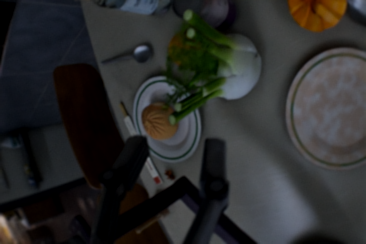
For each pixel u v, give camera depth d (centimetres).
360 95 27.1
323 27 27.3
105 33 61.3
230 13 34.9
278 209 36.3
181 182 31.4
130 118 57.0
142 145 13.8
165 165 52.0
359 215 26.7
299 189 33.9
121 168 11.8
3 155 146.6
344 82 28.6
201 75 25.8
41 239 421.7
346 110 28.6
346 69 27.8
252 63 32.7
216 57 31.7
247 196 40.1
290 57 33.9
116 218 9.7
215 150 12.5
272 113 36.5
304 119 32.3
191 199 29.6
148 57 51.0
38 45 80.8
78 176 194.2
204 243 7.7
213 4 30.2
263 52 36.5
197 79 25.6
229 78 31.5
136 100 53.1
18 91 105.3
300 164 33.8
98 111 80.9
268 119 37.0
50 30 76.8
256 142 38.5
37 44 79.9
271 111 36.6
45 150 181.0
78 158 67.7
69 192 277.1
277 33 34.7
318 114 31.4
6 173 141.7
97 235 7.8
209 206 9.1
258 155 38.4
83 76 80.9
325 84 30.5
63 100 73.0
